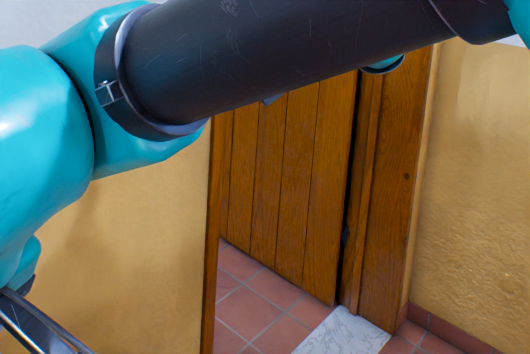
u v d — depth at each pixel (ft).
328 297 6.145
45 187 0.684
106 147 0.780
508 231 5.211
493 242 5.321
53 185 0.697
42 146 0.675
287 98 6.293
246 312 6.026
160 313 2.836
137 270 2.650
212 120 2.885
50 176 0.686
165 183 2.698
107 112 0.750
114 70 0.697
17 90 0.692
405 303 5.985
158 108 0.696
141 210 2.601
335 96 5.800
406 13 0.469
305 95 6.089
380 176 5.687
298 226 6.358
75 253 2.338
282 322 5.904
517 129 5.058
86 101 0.786
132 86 0.699
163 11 0.685
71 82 0.753
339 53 0.529
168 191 2.725
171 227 2.789
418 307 5.948
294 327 5.841
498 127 5.174
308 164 6.157
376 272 5.844
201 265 3.037
